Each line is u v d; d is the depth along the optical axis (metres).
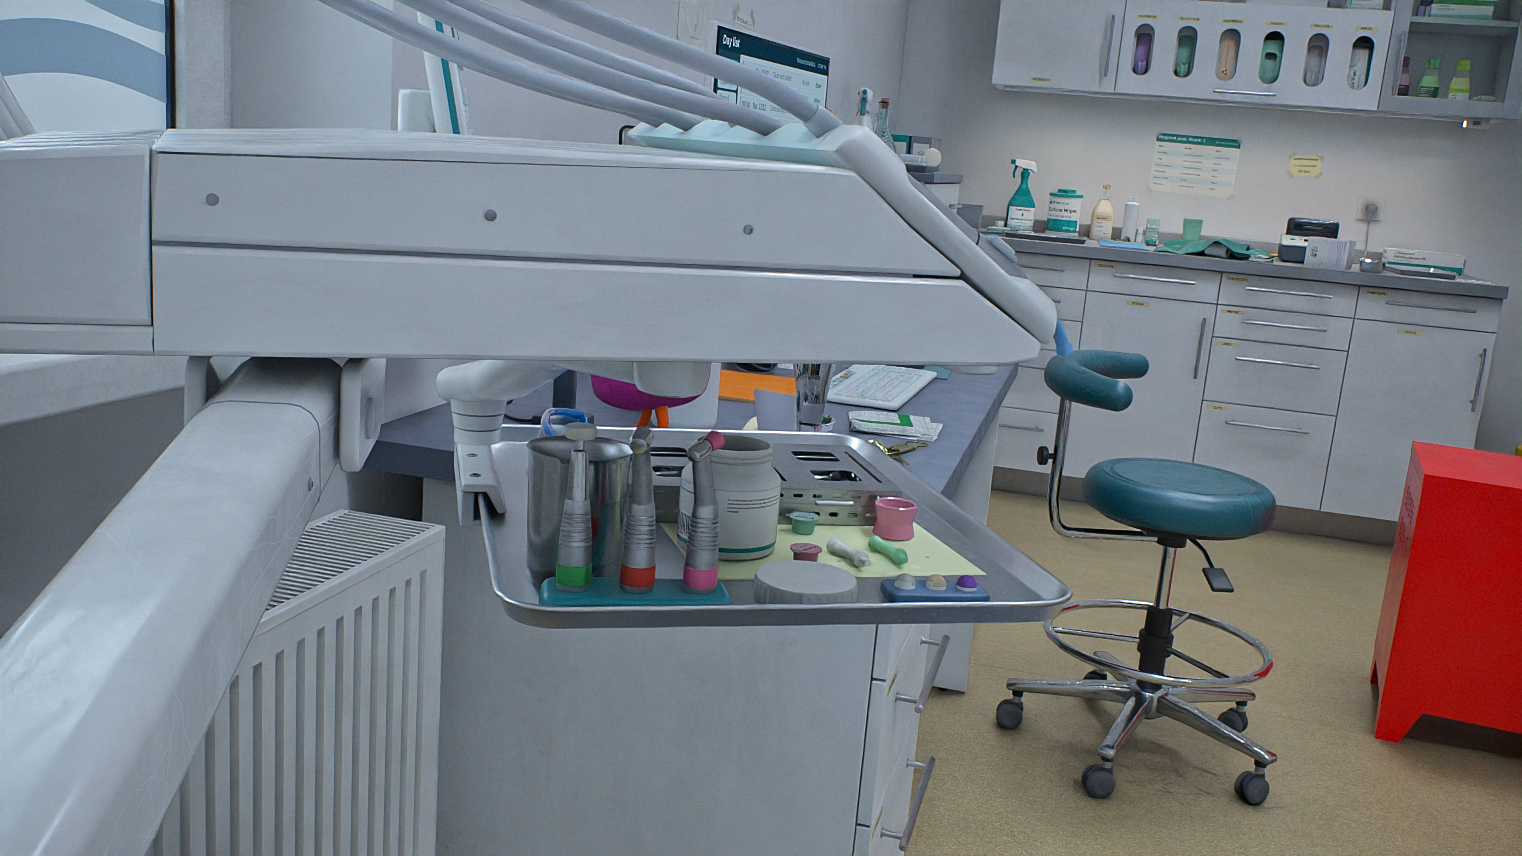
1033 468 4.625
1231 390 4.403
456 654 1.662
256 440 0.510
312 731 1.301
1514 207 4.594
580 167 0.599
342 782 1.370
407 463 1.595
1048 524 4.335
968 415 2.072
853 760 1.546
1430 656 2.765
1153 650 2.613
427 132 0.898
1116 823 2.369
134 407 1.249
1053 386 2.497
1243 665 3.204
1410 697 2.794
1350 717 2.940
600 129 2.257
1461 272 4.520
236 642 0.424
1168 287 4.396
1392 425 4.293
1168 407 4.467
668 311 0.631
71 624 0.359
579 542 0.748
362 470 1.659
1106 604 2.834
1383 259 4.664
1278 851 2.317
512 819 1.685
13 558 1.130
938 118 5.049
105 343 0.539
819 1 3.642
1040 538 4.162
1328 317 4.283
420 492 1.812
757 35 2.078
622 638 1.596
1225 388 4.407
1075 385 2.420
